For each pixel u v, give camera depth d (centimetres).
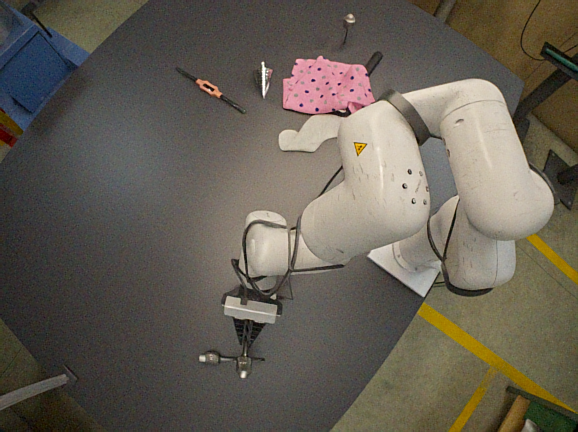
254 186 89.5
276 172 90.4
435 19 105.1
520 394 143.4
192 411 76.0
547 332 163.5
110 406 75.2
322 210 39.2
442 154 92.3
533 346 161.7
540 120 195.9
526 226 26.9
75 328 80.0
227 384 78.0
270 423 75.7
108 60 99.5
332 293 83.5
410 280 82.6
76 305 81.5
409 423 153.6
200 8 104.3
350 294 83.4
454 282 50.9
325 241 39.8
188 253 85.3
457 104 31.0
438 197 89.4
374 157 32.4
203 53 99.4
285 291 83.5
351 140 34.4
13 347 158.5
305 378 78.6
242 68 97.9
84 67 99.1
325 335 81.1
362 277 84.4
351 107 91.5
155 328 80.8
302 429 75.3
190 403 76.5
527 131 194.2
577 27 136.6
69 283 82.8
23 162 91.0
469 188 30.2
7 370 155.2
